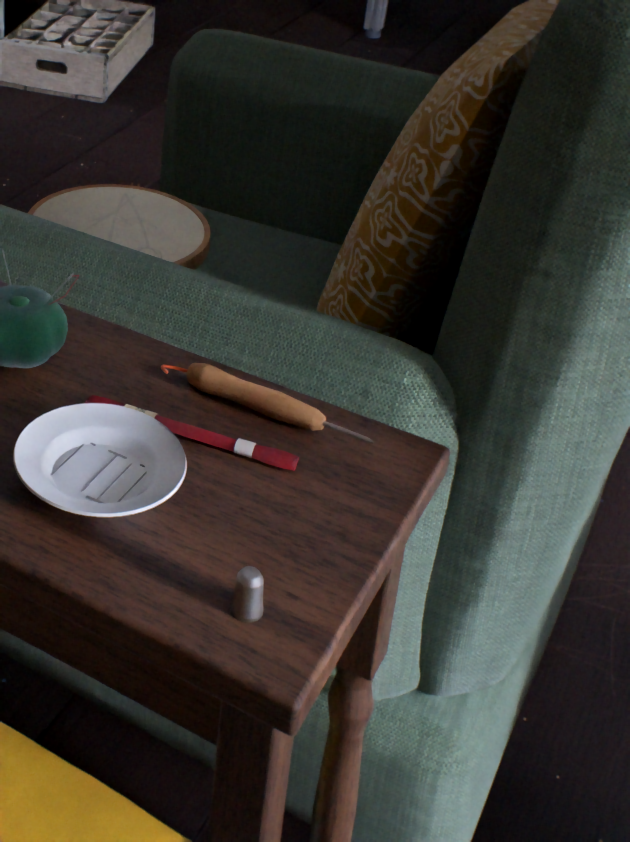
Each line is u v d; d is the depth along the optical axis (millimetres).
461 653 975
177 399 838
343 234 1487
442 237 1009
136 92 3240
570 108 787
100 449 776
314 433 811
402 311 1055
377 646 837
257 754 660
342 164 1456
